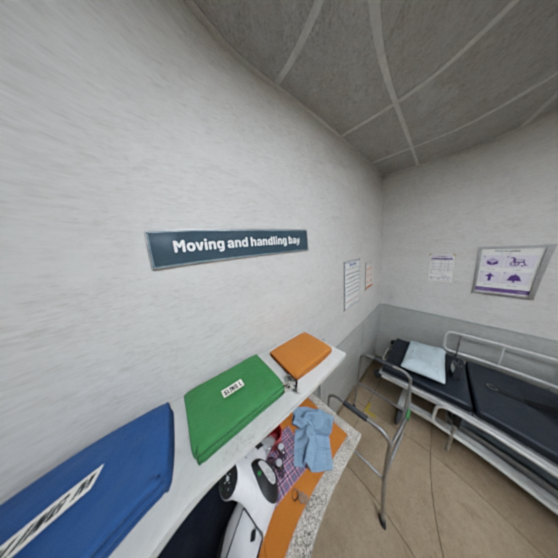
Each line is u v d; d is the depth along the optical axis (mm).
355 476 929
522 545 747
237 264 559
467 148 1000
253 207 578
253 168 557
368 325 1677
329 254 969
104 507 215
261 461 382
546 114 799
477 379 979
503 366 1077
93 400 311
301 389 473
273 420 378
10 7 238
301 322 846
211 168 457
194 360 481
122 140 303
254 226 590
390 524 754
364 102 655
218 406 374
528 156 847
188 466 277
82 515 215
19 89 235
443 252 1306
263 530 287
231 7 361
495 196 962
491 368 1132
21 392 256
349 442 601
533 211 863
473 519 775
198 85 388
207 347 509
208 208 469
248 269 592
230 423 330
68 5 262
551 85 664
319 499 441
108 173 297
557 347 900
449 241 1251
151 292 388
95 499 223
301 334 751
